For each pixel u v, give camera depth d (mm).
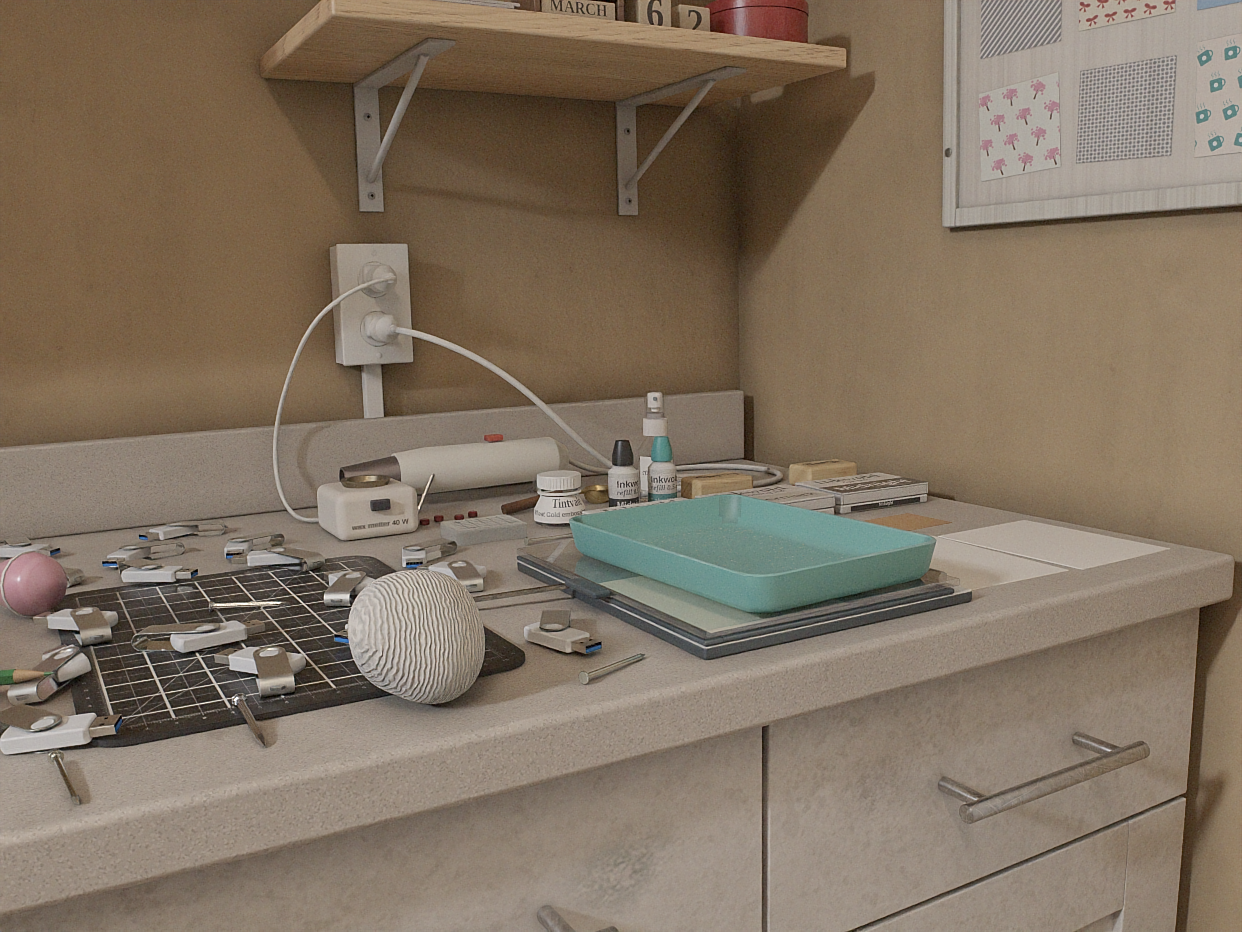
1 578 676
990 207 953
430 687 507
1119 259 864
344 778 466
